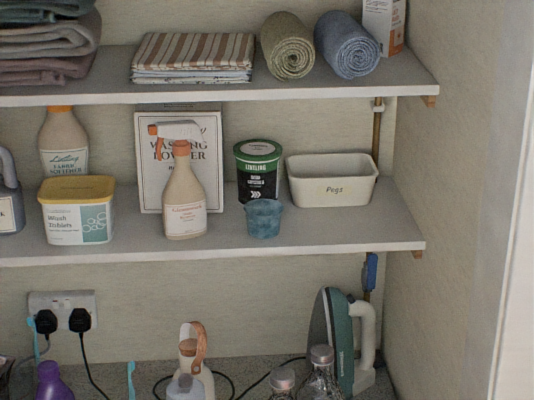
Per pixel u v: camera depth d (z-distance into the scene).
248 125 1.837
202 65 1.505
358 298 2.044
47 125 1.687
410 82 1.527
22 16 1.446
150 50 1.588
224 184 1.875
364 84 1.517
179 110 1.667
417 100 1.669
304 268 1.997
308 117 1.841
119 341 2.040
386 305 2.015
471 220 1.367
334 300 1.852
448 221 1.493
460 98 1.400
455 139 1.435
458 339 1.460
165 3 1.714
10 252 1.607
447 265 1.508
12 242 1.641
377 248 1.644
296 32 1.512
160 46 1.613
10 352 2.029
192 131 1.578
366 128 1.862
